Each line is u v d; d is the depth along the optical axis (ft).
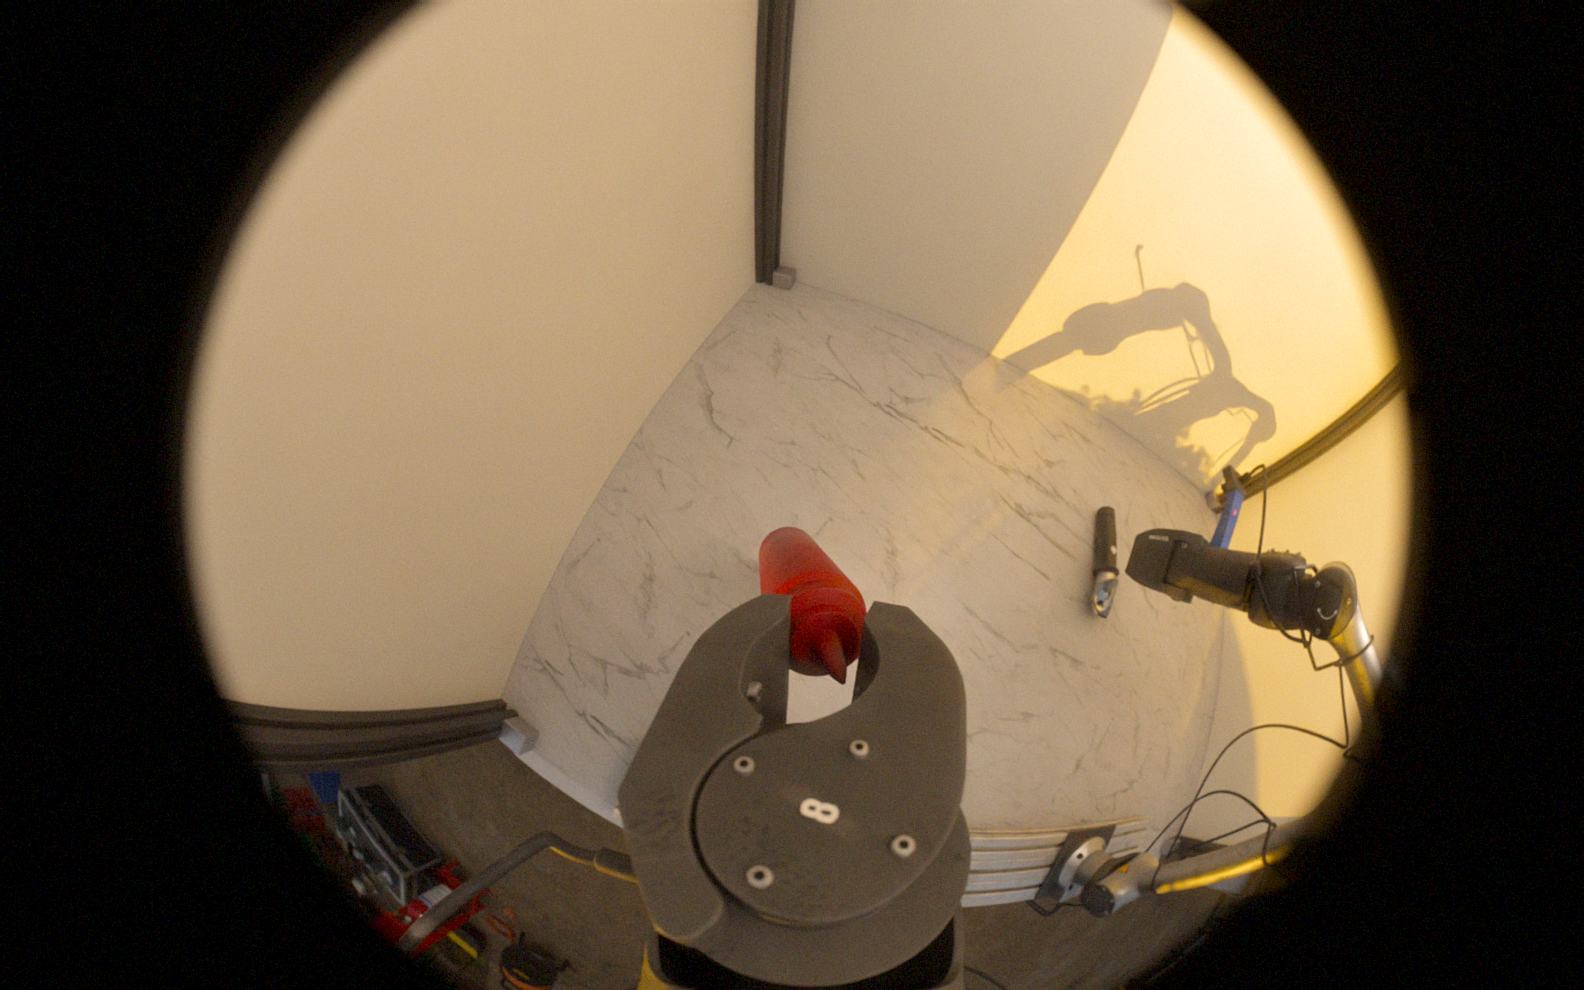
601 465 1.465
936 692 0.238
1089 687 1.243
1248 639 1.020
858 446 1.708
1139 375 1.559
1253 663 0.877
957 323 2.018
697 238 1.380
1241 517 1.451
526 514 1.078
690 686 0.242
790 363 1.900
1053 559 1.527
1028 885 0.699
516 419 0.899
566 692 1.136
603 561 1.389
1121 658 1.299
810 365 1.904
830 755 0.185
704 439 1.667
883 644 0.315
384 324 0.362
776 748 0.190
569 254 0.806
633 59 0.468
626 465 1.583
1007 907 1.958
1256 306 0.635
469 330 0.608
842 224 1.722
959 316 1.965
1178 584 0.810
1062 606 1.425
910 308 2.078
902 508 1.590
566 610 1.283
